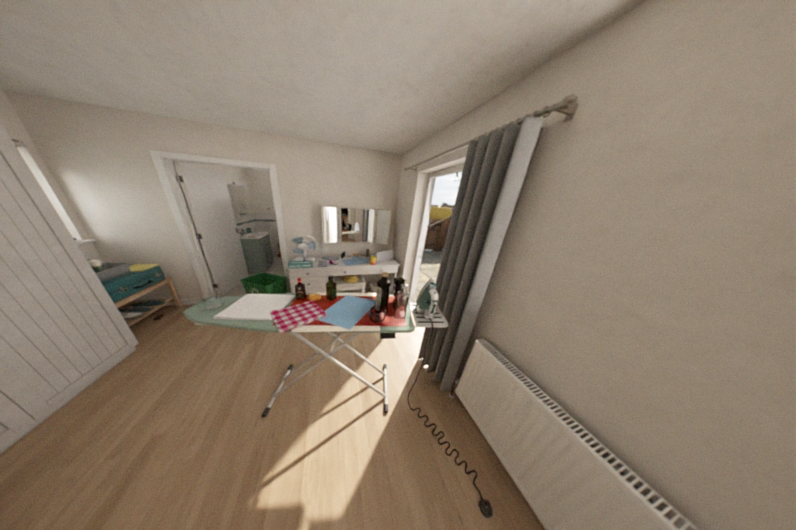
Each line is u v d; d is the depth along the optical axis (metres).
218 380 1.327
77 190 1.577
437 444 1.050
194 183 1.954
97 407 1.116
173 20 0.671
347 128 1.543
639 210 0.534
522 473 0.808
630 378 0.560
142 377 1.312
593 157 0.623
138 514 0.760
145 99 1.278
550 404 0.770
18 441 0.948
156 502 0.792
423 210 1.995
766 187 0.378
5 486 0.807
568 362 0.707
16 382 0.929
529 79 0.810
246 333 1.797
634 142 0.538
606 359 0.608
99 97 1.294
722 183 0.420
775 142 0.369
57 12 0.670
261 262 3.144
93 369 1.228
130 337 1.457
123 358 1.437
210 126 1.649
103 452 0.930
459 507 0.833
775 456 0.377
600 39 0.598
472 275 1.013
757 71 0.382
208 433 1.031
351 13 0.603
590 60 0.622
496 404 0.926
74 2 0.629
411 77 0.883
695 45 0.445
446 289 1.205
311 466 0.930
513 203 0.794
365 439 1.051
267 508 0.796
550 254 0.753
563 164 0.703
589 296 0.643
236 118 1.493
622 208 0.564
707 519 0.449
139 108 1.429
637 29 0.527
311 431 1.071
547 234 0.762
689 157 0.457
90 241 1.686
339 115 1.320
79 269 1.175
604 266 0.605
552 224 0.743
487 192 0.837
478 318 1.137
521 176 0.751
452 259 1.117
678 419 0.483
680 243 0.473
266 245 3.311
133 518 0.750
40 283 1.020
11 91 1.294
